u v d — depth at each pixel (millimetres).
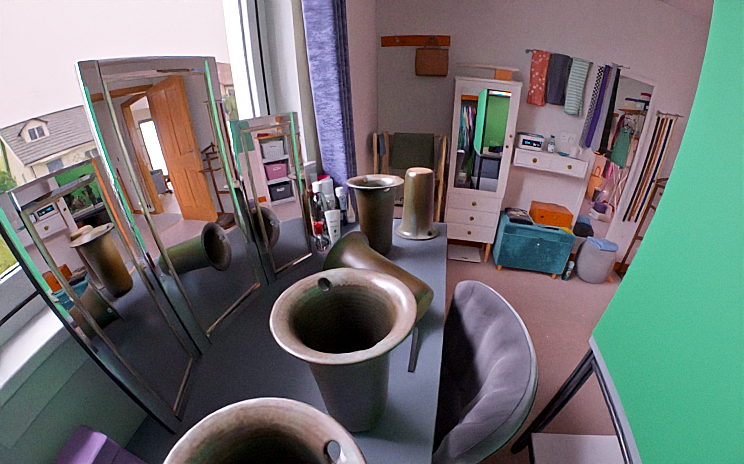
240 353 588
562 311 1777
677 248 334
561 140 1710
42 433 246
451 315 835
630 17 936
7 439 185
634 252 2085
